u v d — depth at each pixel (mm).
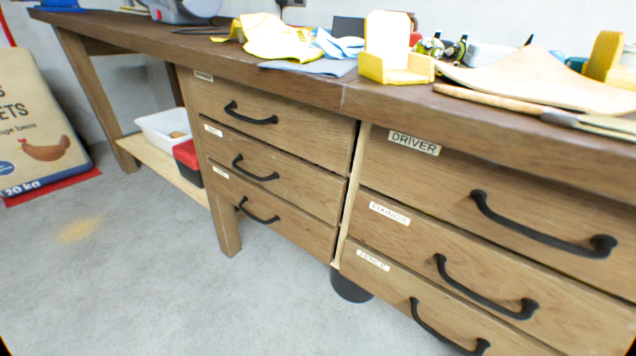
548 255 316
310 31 546
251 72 424
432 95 319
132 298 913
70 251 1058
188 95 674
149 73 1887
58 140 1328
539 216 302
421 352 834
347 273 593
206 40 593
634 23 516
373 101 320
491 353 444
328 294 982
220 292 956
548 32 598
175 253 1086
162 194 1401
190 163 1019
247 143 593
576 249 260
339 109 355
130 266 1018
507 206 318
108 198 1342
